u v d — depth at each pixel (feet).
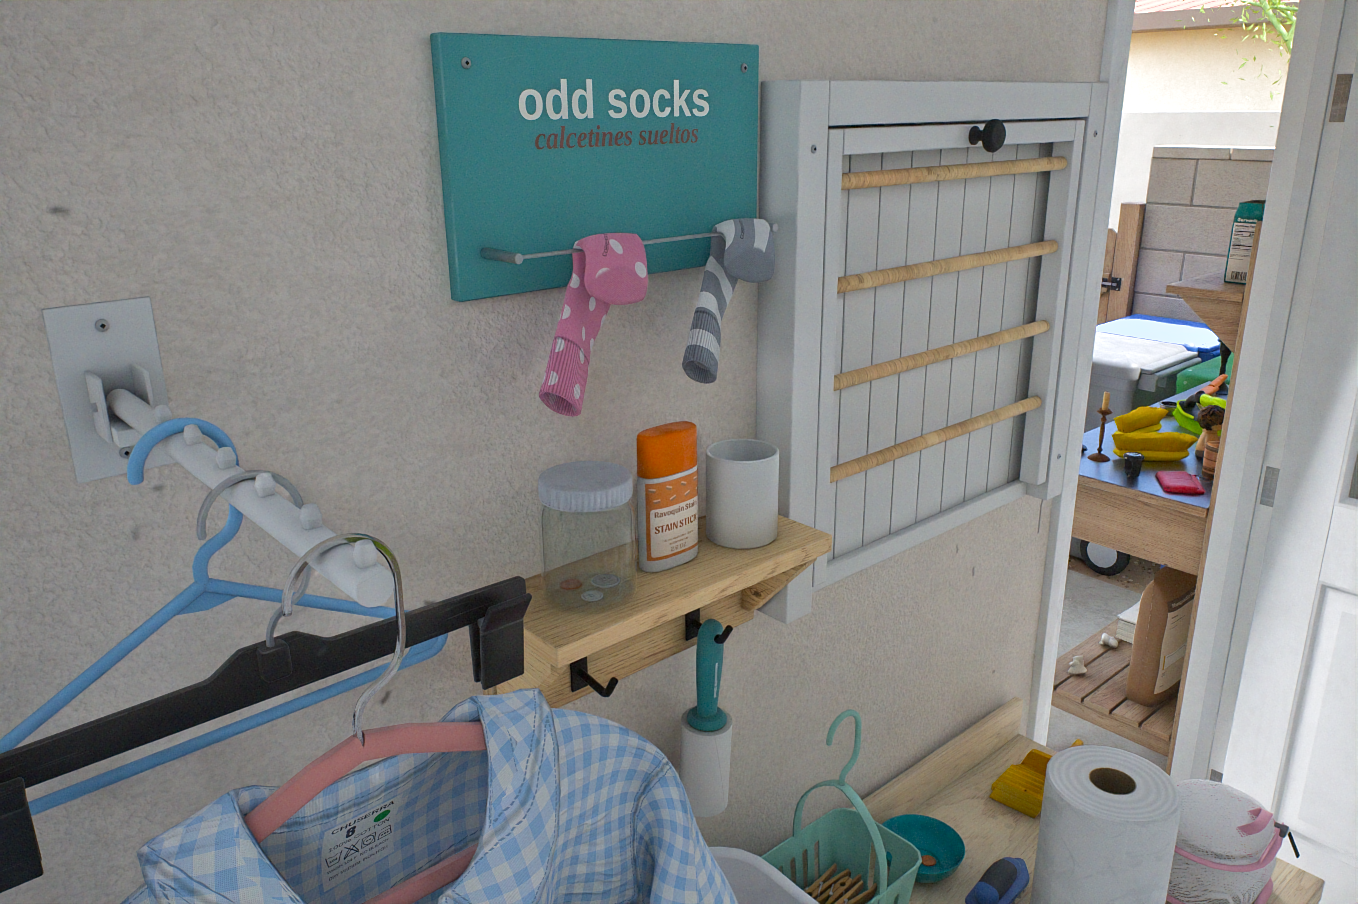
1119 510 8.765
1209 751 8.007
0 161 1.890
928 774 4.612
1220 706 7.900
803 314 3.217
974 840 4.407
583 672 3.046
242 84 2.134
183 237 2.126
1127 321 14.854
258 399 2.307
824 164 3.122
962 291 4.015
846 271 3.522
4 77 1.865
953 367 4.096
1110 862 3.197
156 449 2.178
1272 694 7.432
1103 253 4.694
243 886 1.289
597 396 2.954
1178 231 14.989
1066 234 4.184
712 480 3.081
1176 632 9.090
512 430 2.785
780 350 3.267
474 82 2.427
